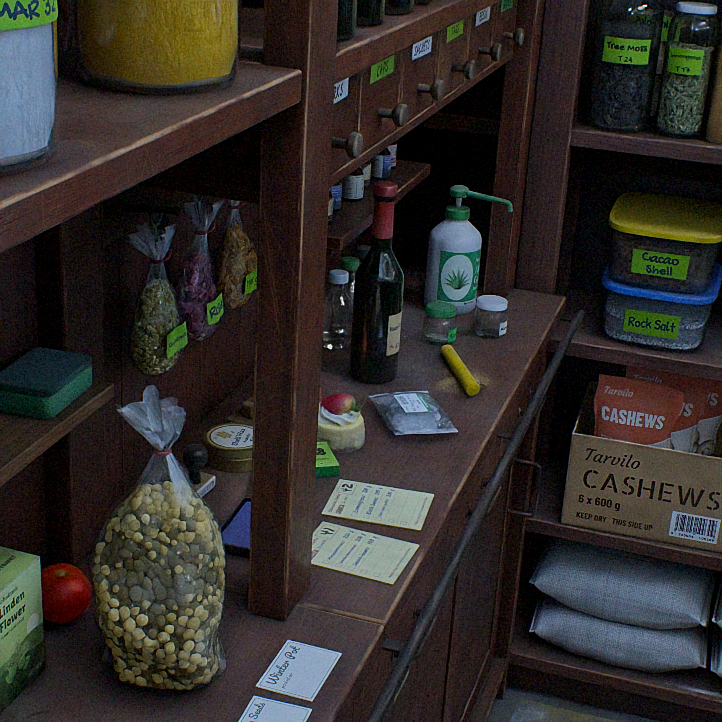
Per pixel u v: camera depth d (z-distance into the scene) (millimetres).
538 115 2306
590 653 2702
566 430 2841
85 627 1364
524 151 2291
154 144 907
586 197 2644
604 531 2577
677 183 2578
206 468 1704
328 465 1696
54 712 1235
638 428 2518
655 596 2609
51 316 1345
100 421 1457
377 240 1915
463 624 2279
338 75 1262
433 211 2756
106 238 1431
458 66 1803
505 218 2319
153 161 910
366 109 1463
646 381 2502
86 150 856
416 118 1677
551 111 2297
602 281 2446
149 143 899
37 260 1326
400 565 1507
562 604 2723
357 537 1560
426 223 2771
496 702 2734
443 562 1805
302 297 1260
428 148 2710
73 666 1302
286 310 1258
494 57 1945
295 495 1348
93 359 1416
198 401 1809
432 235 2254
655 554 2549
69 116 943
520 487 2549
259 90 1077
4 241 745
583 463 2535
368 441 1804
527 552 2933
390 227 1911
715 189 2559
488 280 2371
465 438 1831
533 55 2215
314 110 1201
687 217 2439
